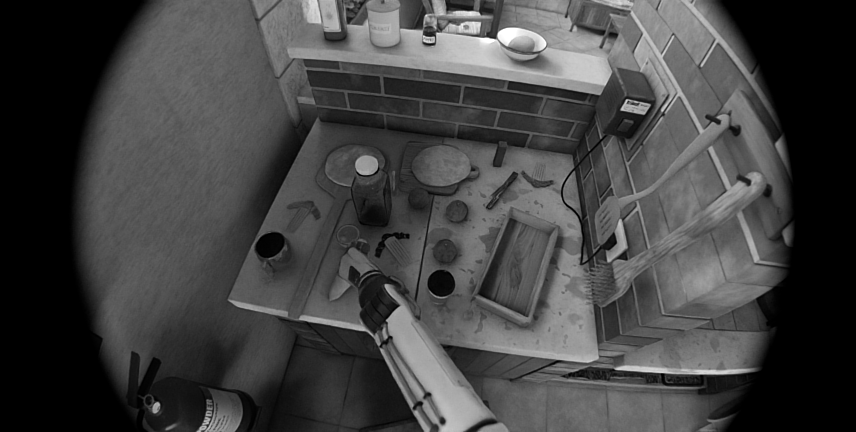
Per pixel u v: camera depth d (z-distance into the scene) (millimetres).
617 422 1400
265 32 947
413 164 1035
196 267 824
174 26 611
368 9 797
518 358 1026
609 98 719
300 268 845
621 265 572
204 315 874
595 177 929
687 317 556
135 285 623
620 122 702
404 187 991
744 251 391
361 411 1402
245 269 834
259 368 1228
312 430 1344
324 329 1072
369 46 877
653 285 594
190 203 774
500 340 765
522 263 871
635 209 704
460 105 1031
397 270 855
